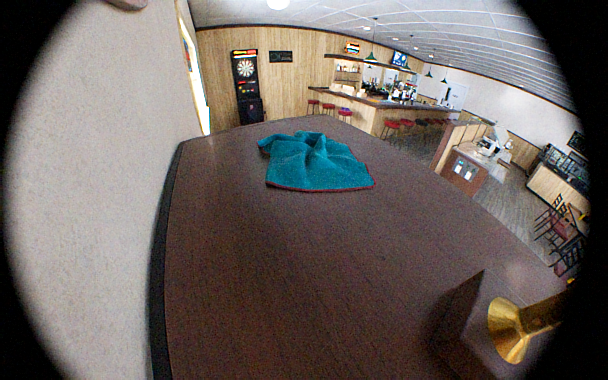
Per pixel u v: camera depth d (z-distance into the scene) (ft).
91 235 0.299
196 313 0.418
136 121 0.698
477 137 9.338
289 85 14.587
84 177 0.309
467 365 0.204
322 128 1.583
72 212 0.247
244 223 0.702
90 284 0.241
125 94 0.580
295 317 0.430
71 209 0.245
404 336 0.357
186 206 0.778
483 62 8.226
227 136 1.476
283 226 0.691
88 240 0.282
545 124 7.471
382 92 17.741
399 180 0.935
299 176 0.895
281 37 11.306
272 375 0.307
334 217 0.725
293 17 8.829
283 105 15.689
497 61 6.377
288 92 15.015
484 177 5.564
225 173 0.995
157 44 1.062
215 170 1.026
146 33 0.788
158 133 1.022
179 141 1.600
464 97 15.895
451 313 0.347
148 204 0.703
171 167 1.087
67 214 0.229
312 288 0.498
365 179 0.920
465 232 0.616
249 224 0.698
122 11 0.418
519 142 11.066
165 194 0.852
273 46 11.608
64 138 0.233
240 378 0.295
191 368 0.295
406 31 8.450
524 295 0.321
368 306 0.442
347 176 0.943
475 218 0.677
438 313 0.386
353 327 0.399
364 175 0.952
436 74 18.153
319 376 0.304
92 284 0.247
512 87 9.595
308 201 0.803
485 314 0.245
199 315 0.414
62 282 0.165
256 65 11.690
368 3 5.477
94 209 0.334
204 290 0.478
